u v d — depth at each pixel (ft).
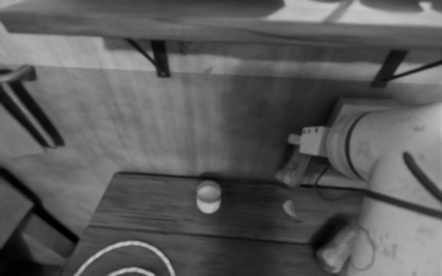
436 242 0.569
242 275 1.622
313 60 1.333
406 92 1.437
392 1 0.773
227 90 1.536
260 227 1.886
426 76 1.349
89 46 1.383
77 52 1.419
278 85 1.475
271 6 0.706
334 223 1.919
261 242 1.795
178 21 0.625
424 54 1.257
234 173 2.246
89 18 0.638
